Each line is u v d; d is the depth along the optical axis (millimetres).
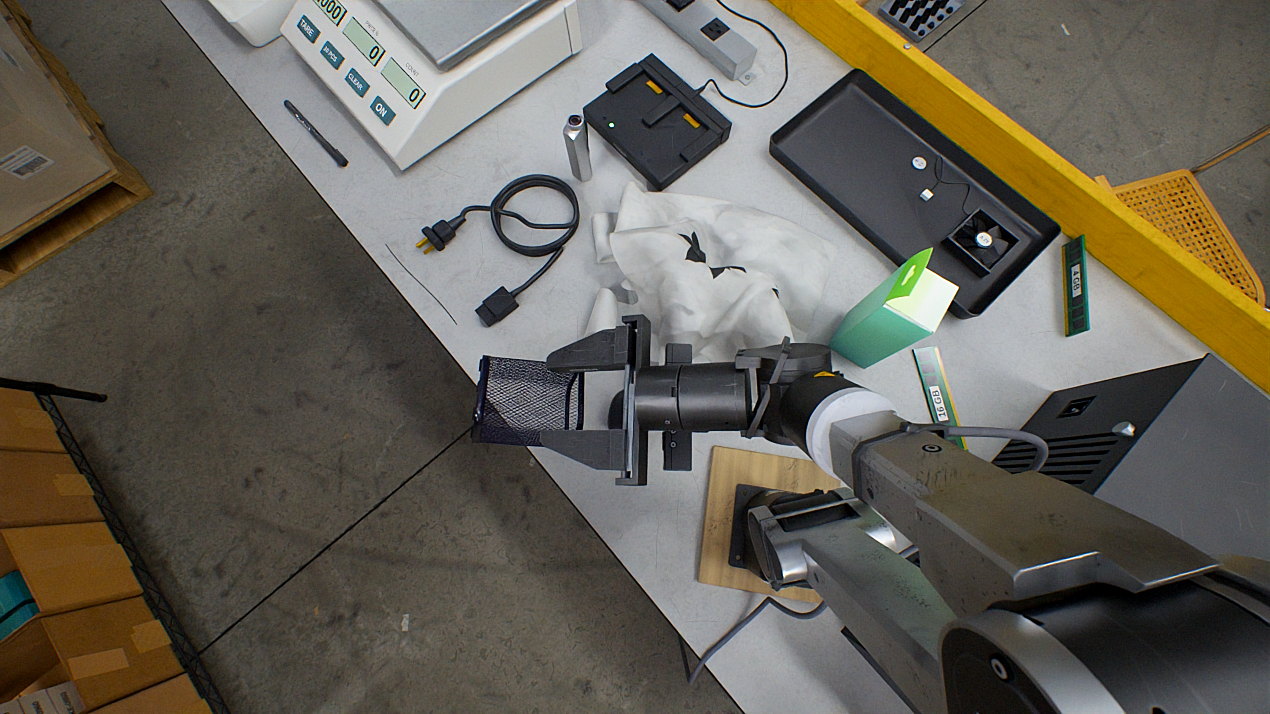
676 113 662
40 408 1287
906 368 591
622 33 736
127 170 1640
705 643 509
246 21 687
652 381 388
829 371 352
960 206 649
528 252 619
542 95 704
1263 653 119
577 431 414
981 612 151
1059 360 594
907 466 215
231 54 724
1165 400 419
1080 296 591
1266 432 401
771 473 548
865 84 688
